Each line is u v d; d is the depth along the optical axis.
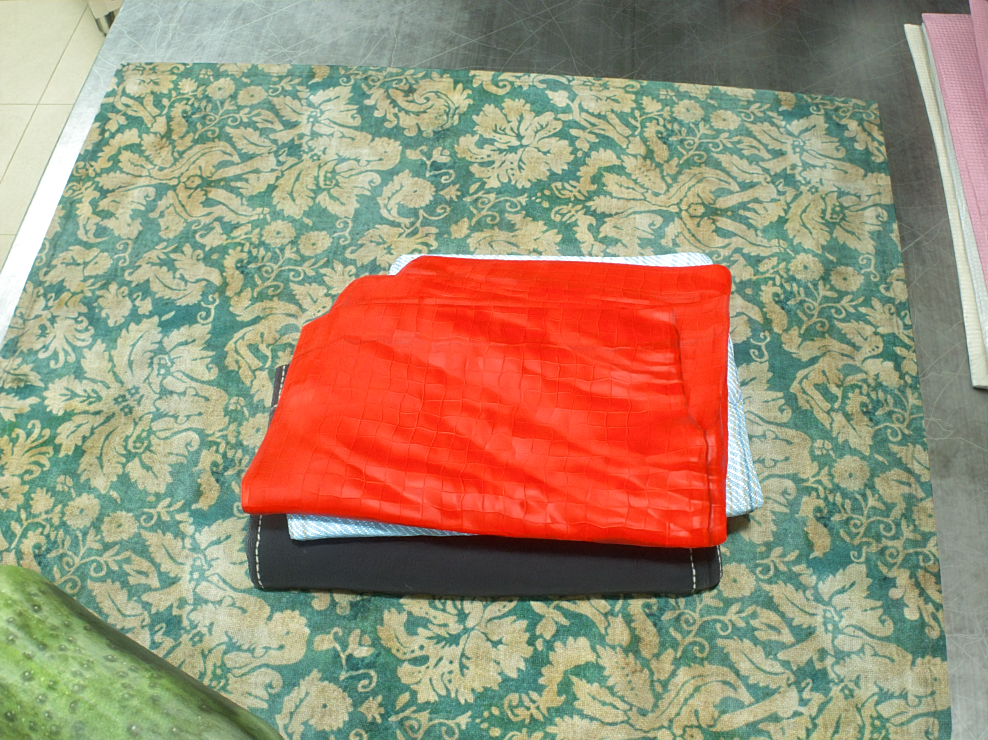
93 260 0.449
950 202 0.460
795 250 0.448
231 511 0.386
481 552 0.360
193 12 0.538
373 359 0.385
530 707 0.348
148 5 0.542
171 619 0.364
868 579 0.370
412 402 0.374
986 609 0.364
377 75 0.507
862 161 0.476
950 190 0.464
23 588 0.324
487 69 0.509
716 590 0.369
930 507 0.384
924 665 0.353
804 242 0.450
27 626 0.311
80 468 0.396
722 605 0.366
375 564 0.360
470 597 0.369
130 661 0.314
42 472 0.395
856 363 0.418
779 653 0.357
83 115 0.499
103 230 0.458
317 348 0.396
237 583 0.372
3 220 1.631
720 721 0.345
